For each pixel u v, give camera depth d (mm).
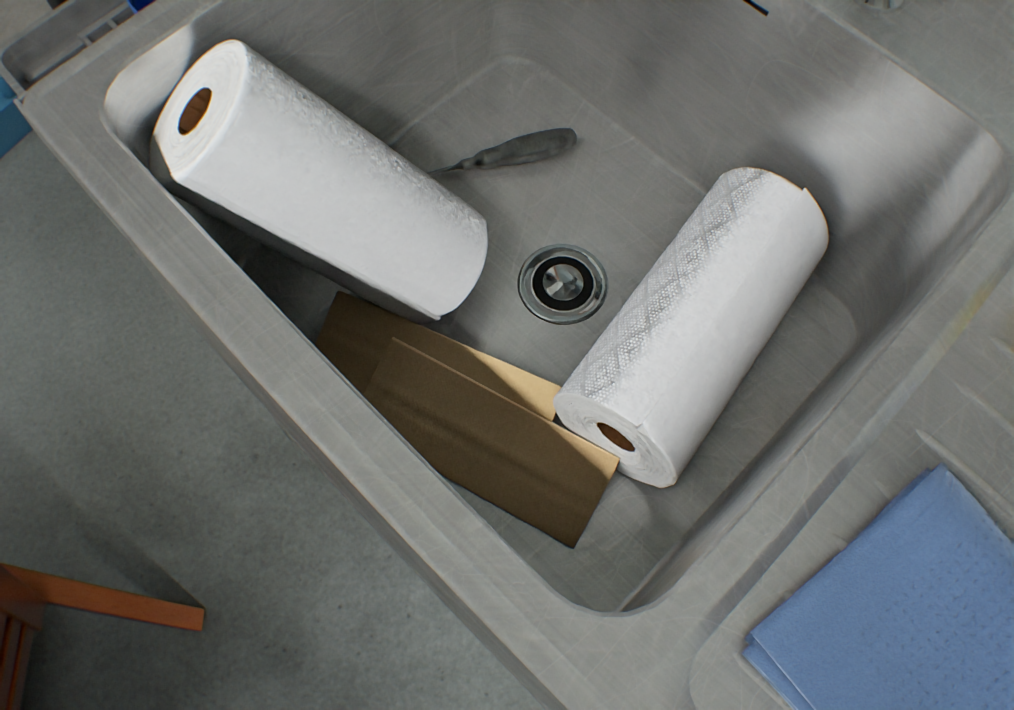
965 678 431
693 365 701
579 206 907
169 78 666
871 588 452
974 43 641
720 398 721
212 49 659
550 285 864
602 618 464
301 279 869
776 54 718
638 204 909
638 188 917
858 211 766
